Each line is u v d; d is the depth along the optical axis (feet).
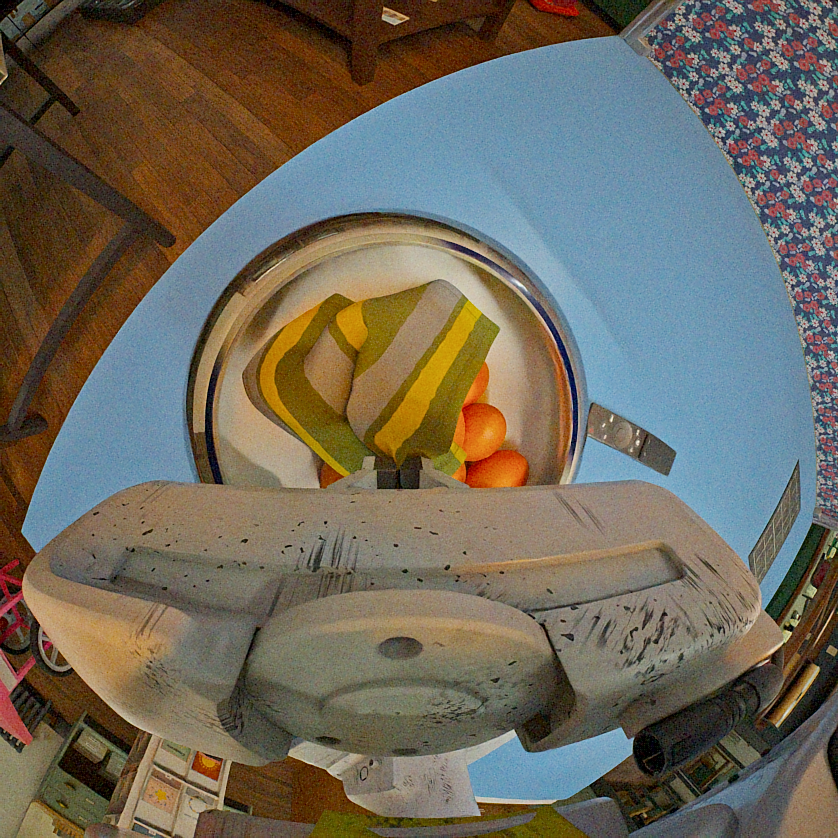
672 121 1.003
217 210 2.853
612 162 0.975
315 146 0.786
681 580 0.194
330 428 0.612
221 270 0.801
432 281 0.799
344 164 0.816
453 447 0.668
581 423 0.683
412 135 0.835
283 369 0.627
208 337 0.544
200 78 2.330
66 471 0.756
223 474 0.547
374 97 2.930
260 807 4.349
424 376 0.687
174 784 1.615
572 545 0.249
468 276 0.805
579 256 1.004
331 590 0.211
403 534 0.265
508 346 0.880
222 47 2.247
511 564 0.235
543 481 0.892
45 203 2.085
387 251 0.755
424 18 2.153
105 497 0.806
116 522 0.225
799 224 0.956
